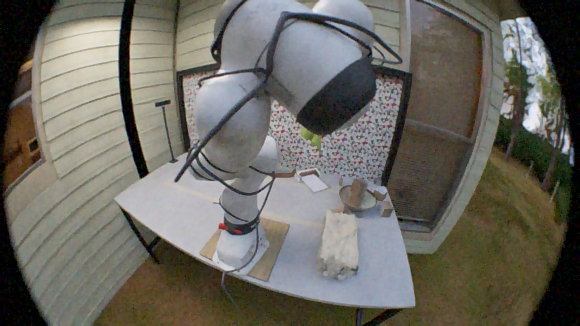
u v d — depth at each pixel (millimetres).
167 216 670
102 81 533
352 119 156
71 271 315
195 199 804
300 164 1125
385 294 402
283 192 905
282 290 442
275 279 476
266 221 691
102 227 665
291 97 153
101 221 666
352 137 947
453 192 897
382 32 648
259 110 171
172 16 817
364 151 962
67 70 243
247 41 132
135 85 799
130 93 781
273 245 584
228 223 489
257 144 217
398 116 796
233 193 459
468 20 341
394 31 620
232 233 480
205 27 876
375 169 989
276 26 110
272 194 885
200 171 366
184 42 963
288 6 115
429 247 1158
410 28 577
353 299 405
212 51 157
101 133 631
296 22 117
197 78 1035
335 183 1002
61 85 242
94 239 586
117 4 326
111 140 723
